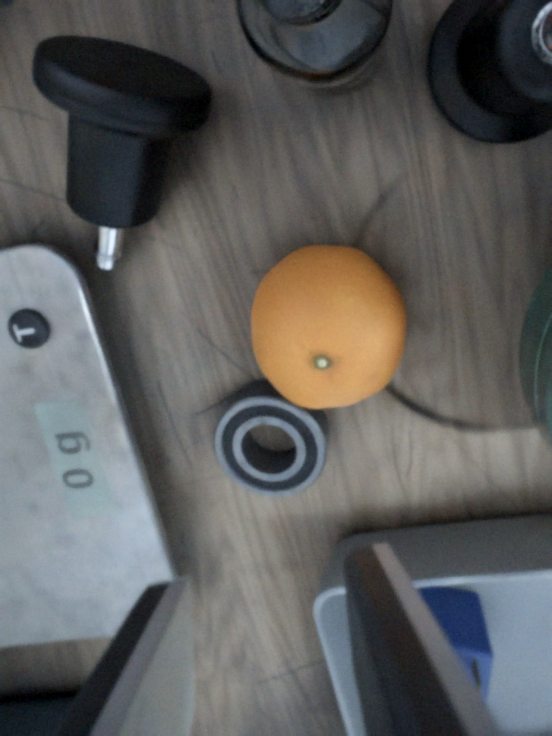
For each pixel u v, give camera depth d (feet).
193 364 0.706
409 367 0.664
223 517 0.768
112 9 0.595
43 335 0.630
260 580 0.790
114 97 0.440
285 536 0.762
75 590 0.746
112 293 0.693
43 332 0.629
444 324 0.643
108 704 0.175
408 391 0.674
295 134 0.605
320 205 0.624
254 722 0.866
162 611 0.236
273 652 0.824
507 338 0.637
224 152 0.622
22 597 0.761
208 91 0.529
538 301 0.450
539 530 0.650
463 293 0.629
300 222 0.633
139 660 0.198
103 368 0.643
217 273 0.665
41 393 0.664
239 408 0.656
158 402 0.730
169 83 0.503
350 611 0.257
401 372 0.668
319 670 0.820
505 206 0.595
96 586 0.739
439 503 0.712
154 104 0.457
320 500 0.737
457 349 0.649
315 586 0.779
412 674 0.168
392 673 0.173
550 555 0.607
